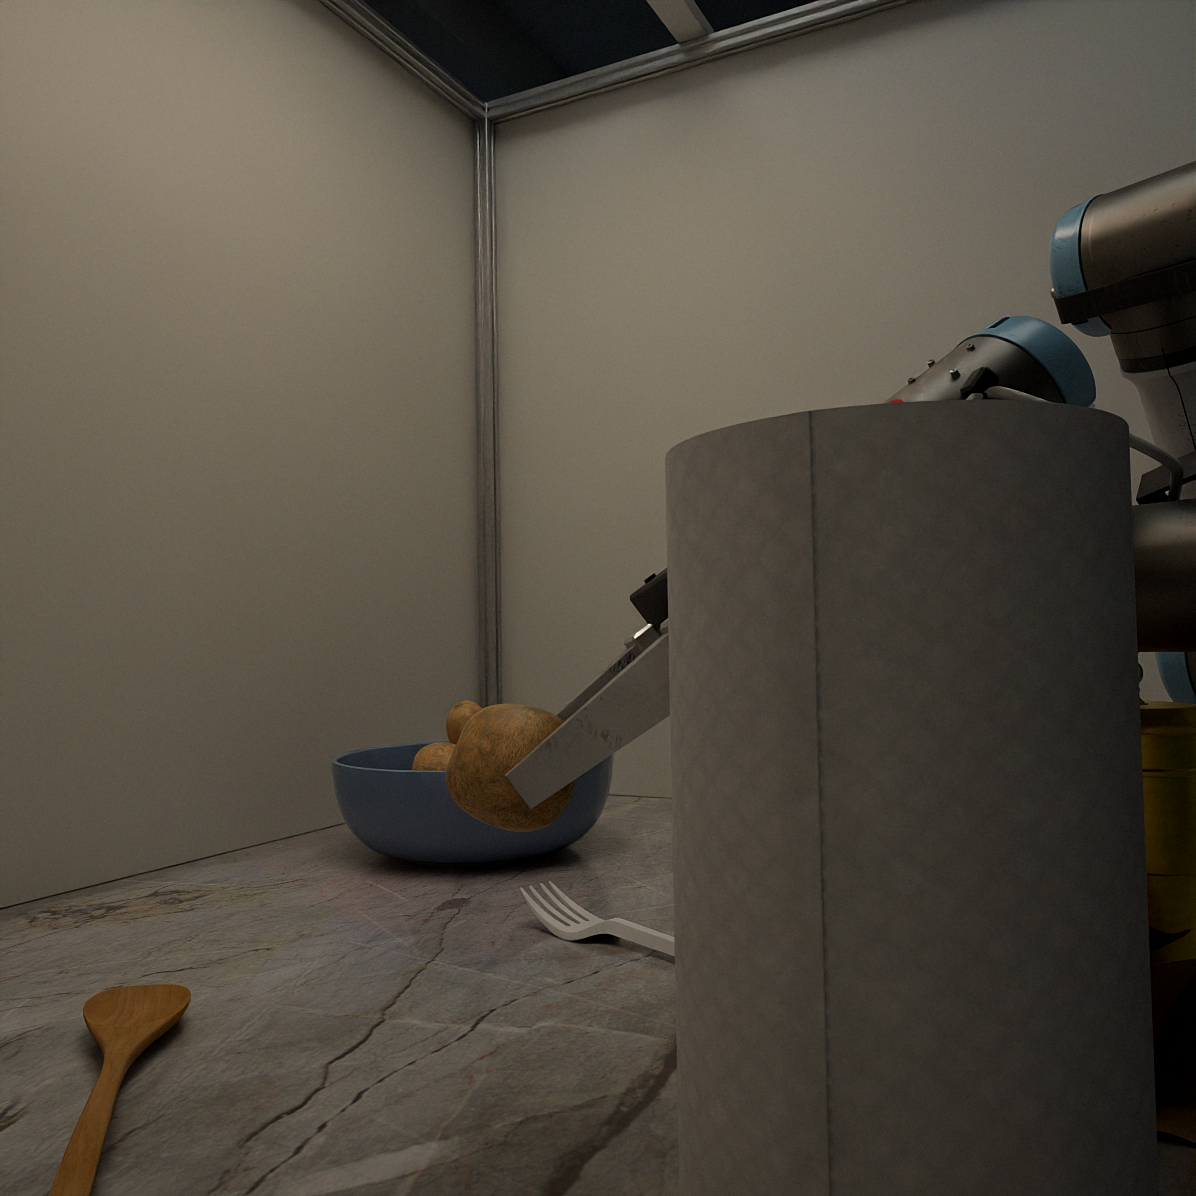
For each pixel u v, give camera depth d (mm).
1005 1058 220
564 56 2557
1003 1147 219
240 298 906
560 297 1208
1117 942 232
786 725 236
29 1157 355
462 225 1222
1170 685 615
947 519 225
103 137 787
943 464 226
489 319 1231
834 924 229
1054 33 966
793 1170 232
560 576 1197
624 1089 401
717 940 251
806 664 233
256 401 918
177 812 827
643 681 365
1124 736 239
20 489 718
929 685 224
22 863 710
